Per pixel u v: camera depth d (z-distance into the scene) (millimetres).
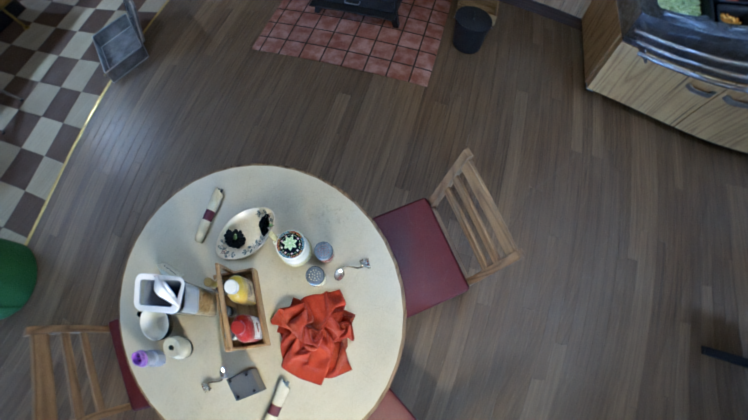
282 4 2636
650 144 2256
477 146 2231
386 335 1172
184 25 2617
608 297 1923
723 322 1841
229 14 2629
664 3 1627
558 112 2320
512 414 1734
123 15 2530
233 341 1155
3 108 2420
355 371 1135
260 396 1104
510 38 2527
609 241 2033
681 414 1679
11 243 1883
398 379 1815
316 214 1302
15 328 1847
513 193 2134
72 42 2647
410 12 2589
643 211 2092
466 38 2310
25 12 2798
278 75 2409
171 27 2618
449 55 2458
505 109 2319
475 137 2251
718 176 2178
